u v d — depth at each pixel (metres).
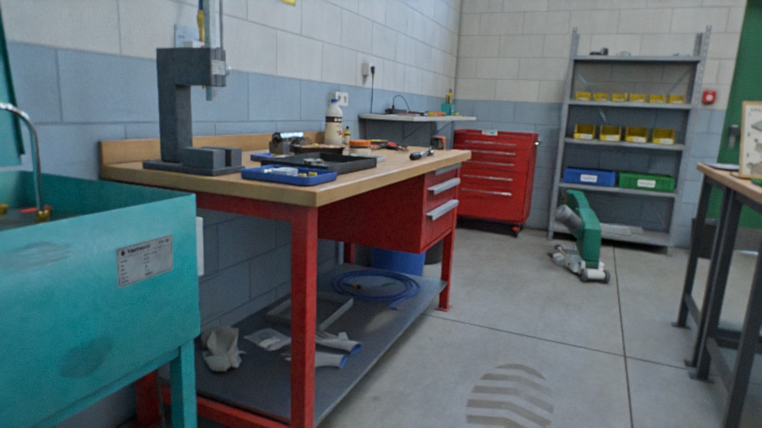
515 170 4.328
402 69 3.589
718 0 3.960
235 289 2.144
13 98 1.155
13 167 1.260
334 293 2.473
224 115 1.947
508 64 4.671
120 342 0.854
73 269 0.758
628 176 4.105
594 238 3.382
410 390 1.959
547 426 1.771
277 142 2.036
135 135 1.583
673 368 2.230
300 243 1.284
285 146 1.999
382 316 2.227
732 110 4.179
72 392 0.782
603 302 2.992
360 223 2.287
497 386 2.017
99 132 1.467
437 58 4.295
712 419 1.858
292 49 2.311
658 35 4.162
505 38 4.641
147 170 1.406
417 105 3.976
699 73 3.767
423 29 3.887
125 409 1.680
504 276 3.385
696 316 2.332
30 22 1.254
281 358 1.802
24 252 0.688
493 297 2.989
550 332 2.543
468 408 1.858
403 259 3.100
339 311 2.191
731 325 2.737
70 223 0.744
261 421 1.479
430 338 2.414
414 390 1.960
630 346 2.427
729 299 3.143
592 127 4.380
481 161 4.431
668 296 3.146
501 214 4.444
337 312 2.171
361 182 1.424
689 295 2.594
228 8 1.894
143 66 1.578
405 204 2.183
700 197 2.546
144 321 0.897
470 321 2.631
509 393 1.970
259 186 1.261
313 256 1.313
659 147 3.961
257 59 2.089
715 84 4.066
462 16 4.758
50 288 0.728
